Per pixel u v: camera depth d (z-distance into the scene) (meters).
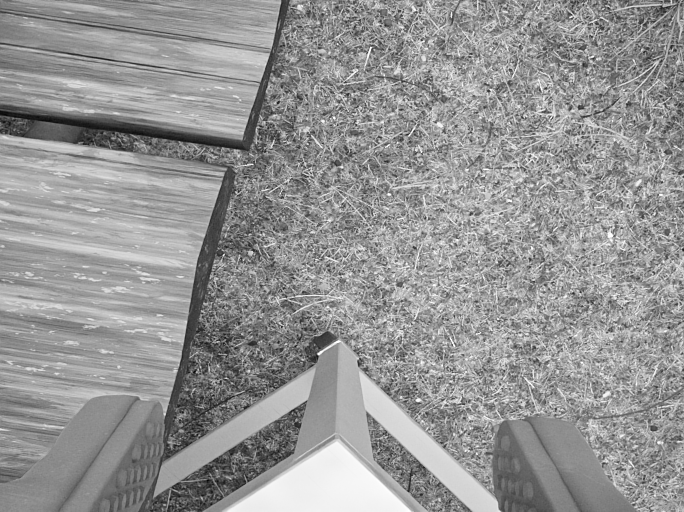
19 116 0.428
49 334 0.402
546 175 1.157
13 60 0.401
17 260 0.402
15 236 0.402
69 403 0.402
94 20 0.401
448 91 1.158
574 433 0.130
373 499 0.460
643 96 1.156
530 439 0.127
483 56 1.157
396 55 1.158
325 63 1.159
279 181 1.160
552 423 0.132
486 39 1.157
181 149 1.161
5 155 0.402
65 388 0.402
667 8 1.155
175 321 0.402
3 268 0.402
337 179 1.159
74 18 0.401
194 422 1.162
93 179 0.402
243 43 0.401
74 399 0.402
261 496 0.460
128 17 0.401
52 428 0.403
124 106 0.402
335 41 1.159
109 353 0.402
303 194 1.160
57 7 0.401
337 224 1.160
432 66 1.158
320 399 0.652
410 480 1.158
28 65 0.401
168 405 0.414
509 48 1.157
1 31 0.401
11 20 0.401
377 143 1.159
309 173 1.160
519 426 0.132
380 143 1.159
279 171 1.160
